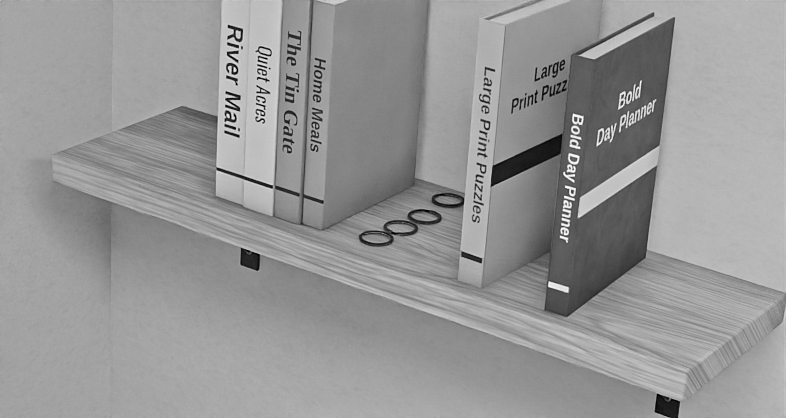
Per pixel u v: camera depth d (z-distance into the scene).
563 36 1.689
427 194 1.892
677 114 1.743
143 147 1.959
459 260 1.703
